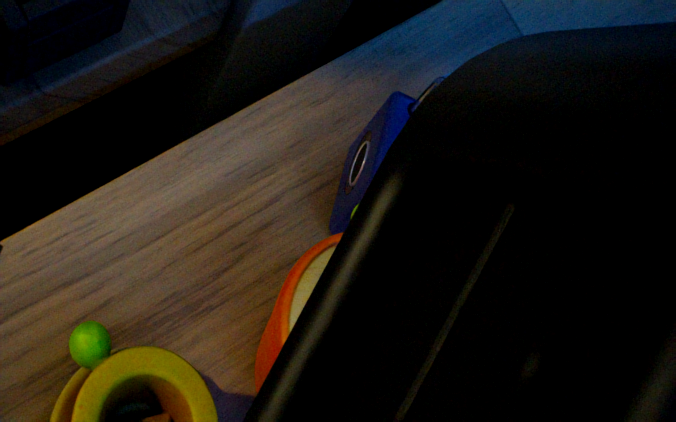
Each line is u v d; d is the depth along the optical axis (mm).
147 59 551
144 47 535
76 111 661
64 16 477
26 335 406
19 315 407
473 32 529
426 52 515
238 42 585
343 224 450
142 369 380
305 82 485
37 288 413
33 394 399
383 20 1081
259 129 469
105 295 421
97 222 430
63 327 411
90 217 429
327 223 466
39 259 417
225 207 452
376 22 1071
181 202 445
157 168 447
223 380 427
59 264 419
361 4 984
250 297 442
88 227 428
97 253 426
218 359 429
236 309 438
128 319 421
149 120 732
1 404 394
